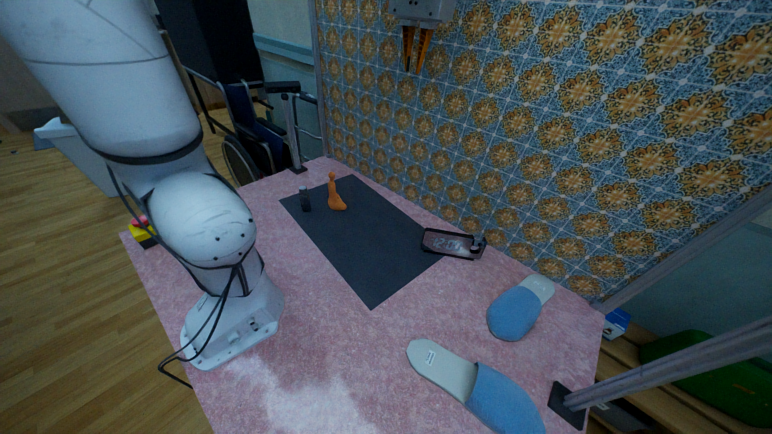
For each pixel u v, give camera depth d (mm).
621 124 476
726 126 397
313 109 1841
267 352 530
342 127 1038
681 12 375
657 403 767
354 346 551
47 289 1367
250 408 457
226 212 308
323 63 932
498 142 644
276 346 540
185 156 344
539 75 523
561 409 480
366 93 862
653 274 541
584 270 654
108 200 1949
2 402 999
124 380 1081
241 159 1579
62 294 1352
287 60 1775
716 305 823
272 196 939
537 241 702
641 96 442
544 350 575
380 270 712
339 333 571
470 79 616
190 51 2138
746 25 346
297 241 776
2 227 1672
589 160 535
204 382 482
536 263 738
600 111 486
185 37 2064
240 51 2024
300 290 647
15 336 1181
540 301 608
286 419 448
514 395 458
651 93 432
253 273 476
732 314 807
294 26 1560
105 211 1855
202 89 3312
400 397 486
